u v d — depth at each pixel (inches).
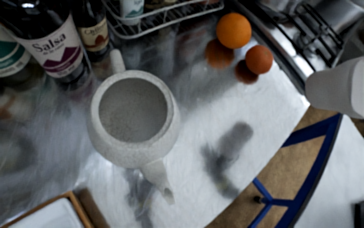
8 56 7.24
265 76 14.38
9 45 7.14
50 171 7.81
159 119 10.42
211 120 11.58
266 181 48.74
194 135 10.93
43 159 7.89
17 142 7.68
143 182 9.21
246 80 13.59
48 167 7.84
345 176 11.66
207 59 13.29
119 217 8.14
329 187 10.75
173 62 12.39
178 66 12.38
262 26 15.93
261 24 15.89
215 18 15.46
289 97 14.39
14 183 7.02
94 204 8.01
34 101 8.75
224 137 11.40
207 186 10.02
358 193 11.43
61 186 7.75
